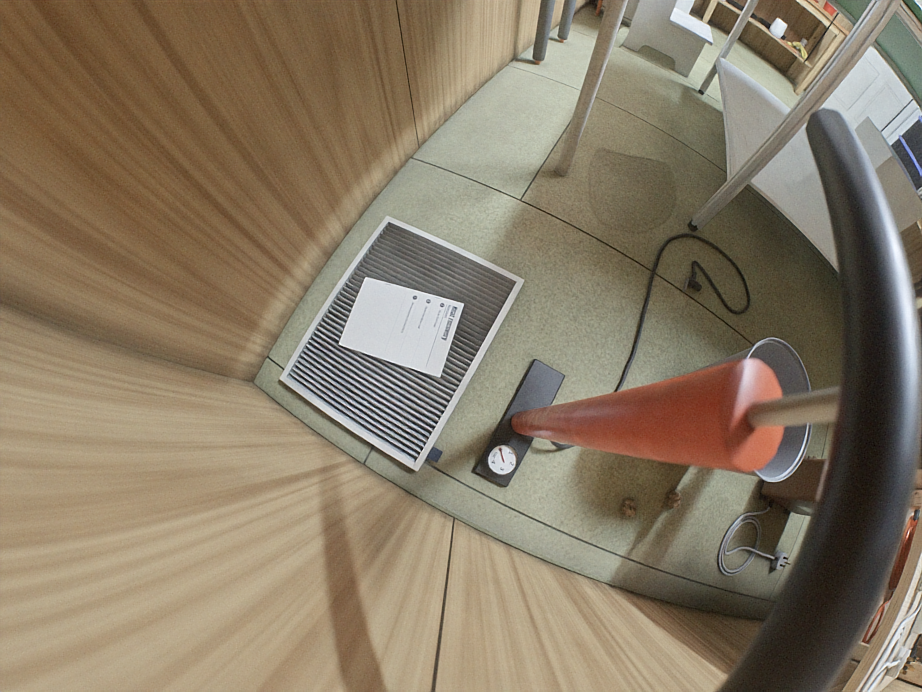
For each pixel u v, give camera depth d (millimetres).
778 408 68
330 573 212
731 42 559
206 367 462
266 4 194
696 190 721
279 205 457
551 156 736
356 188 625
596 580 511
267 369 618
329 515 312
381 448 560
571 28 963
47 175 96
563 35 869
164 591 89
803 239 698
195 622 87
